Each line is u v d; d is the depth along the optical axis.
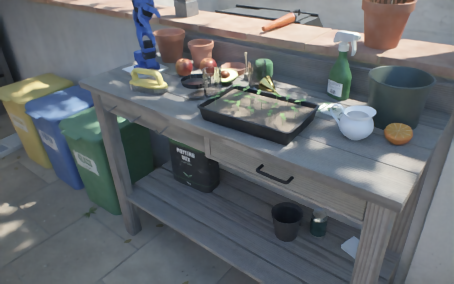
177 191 1.798
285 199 1.705
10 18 2.894
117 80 1.451
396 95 0.967
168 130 1.267
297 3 4.819
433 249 1.347
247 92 1.206
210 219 1.606
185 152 1.694
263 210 1.645
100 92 1.388
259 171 1.008
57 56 2.661
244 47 1.495
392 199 0.784
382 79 1.101
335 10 4.540
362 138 0.975
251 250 1.447
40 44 2.754
